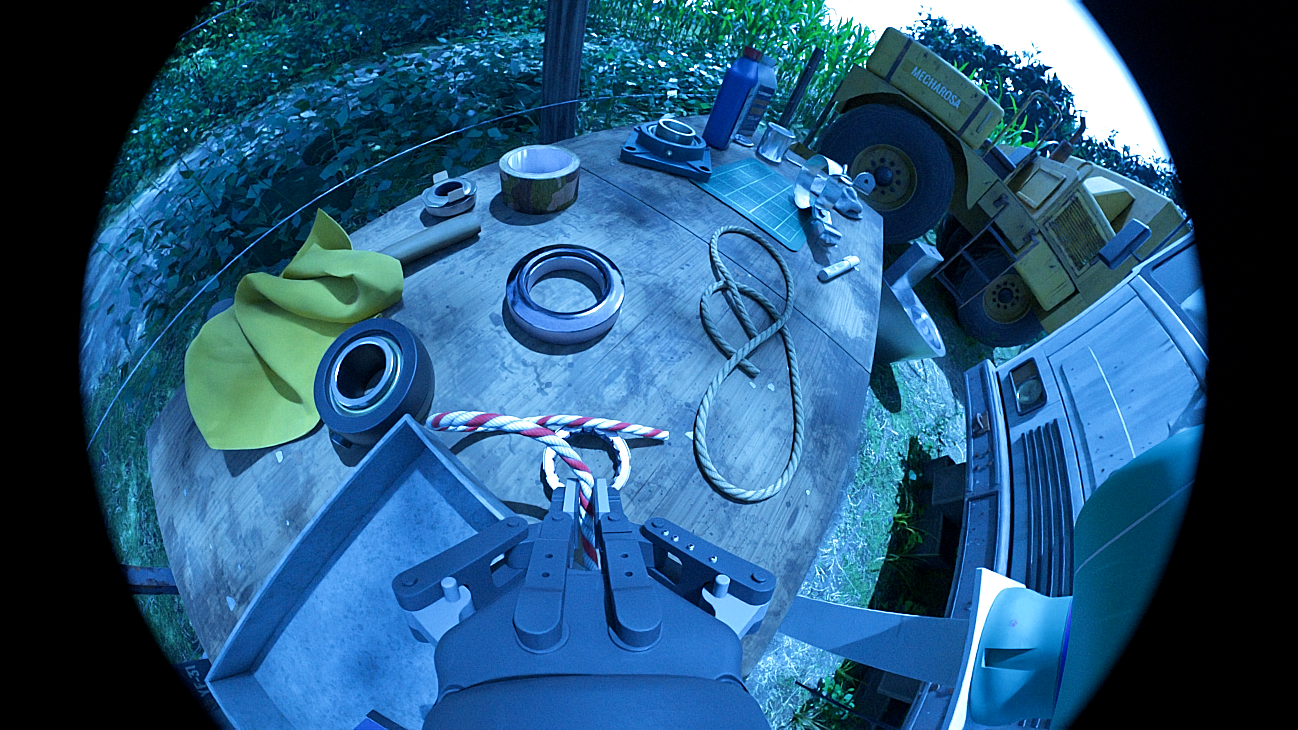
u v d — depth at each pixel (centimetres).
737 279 34.9
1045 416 58.5
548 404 22.6
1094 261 78.9
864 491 117.3
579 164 32.0
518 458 20.1
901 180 188.4
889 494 119.2
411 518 15.7
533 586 7.0
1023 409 73.6
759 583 8.0
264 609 6.4
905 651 23.4
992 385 92.4
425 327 23.0
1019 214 116.5
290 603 8.7
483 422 13.2
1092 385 39.2
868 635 31.3
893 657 24.4
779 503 22.5
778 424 26.3
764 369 29.0
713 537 20.2
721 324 30.6
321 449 15.6
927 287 260.5
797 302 35.7
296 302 15.8
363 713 6.9
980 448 83.0
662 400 24.9
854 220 58.7
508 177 28.8
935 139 139.0
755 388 27.6
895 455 132.0
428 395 19.0
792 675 71.0
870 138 175.9
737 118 50.6
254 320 13.1
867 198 220.0
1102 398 33.4
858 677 70.2
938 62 97.1
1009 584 17.6
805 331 33.4
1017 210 116.3
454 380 21.6
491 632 5.5
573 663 5.0
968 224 202.5
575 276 29.4
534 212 32.6
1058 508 36.9
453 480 17.8
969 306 219.6
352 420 14.5
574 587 7.8
